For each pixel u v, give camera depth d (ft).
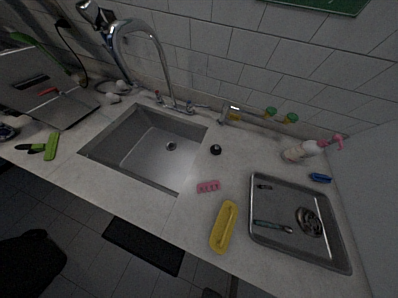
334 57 0.874
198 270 2.756
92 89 1.922
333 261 0.927
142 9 1.062
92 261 2.682
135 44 1.396
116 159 1.894
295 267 0.911
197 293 2.555
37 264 2.237
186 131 2.137
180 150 2.247
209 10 0.904
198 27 1.023
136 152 2.137
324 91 1.091
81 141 1.363
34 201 3.220
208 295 2.392
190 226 0.998
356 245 1.034
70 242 2.826
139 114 2.041
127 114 1.774
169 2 0.951
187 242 0.937
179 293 2.532
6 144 1.260
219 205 1.112
